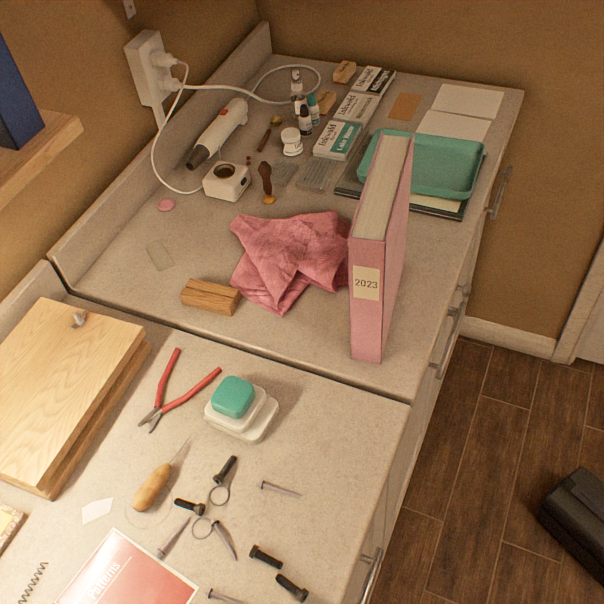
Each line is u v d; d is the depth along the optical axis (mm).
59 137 619
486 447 1732
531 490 1642
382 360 871
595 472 1658
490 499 1636
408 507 1643
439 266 976
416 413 1318
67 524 757
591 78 1216
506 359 1912
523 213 1533
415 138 1145
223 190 1102
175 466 794
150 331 943
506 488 1652
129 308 983
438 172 1094
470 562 1539
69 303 996
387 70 1329
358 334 823
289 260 984
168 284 1004
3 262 912
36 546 743
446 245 1004
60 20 889
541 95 1285
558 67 1227
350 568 695
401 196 759
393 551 1573
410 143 782
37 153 600
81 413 794
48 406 805
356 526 724
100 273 1034
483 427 1772
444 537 1584
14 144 598
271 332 921
